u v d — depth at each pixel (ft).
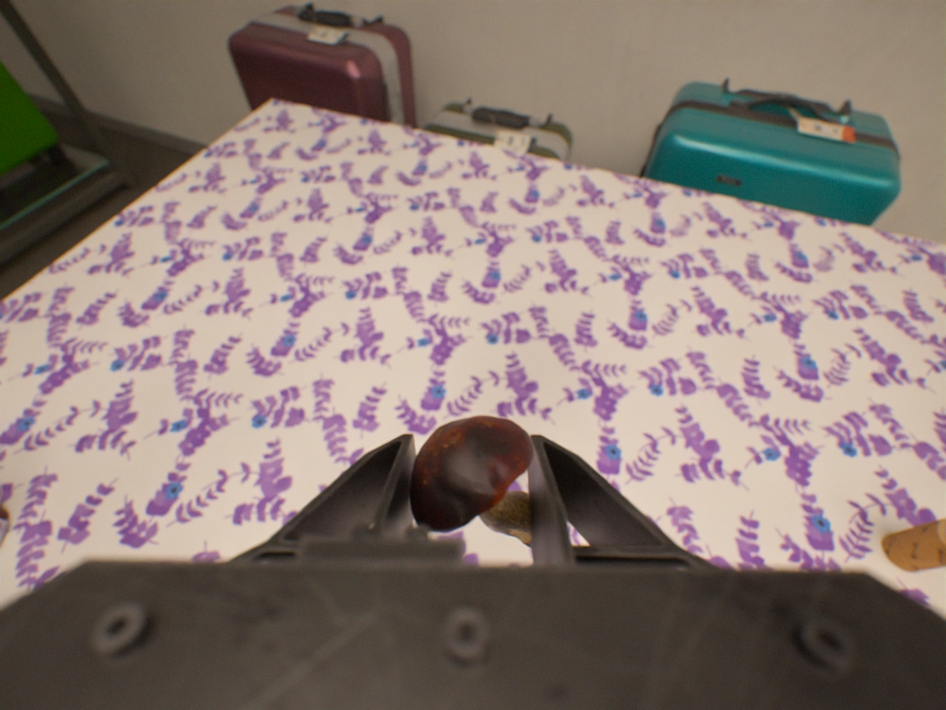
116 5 5.690
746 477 1.423
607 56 3.934
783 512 1.360
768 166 2.682
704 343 1.734
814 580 0.171
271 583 0.172
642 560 0.292
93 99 7.364
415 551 0.194
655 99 4.040
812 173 2.621
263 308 1.820
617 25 3.733
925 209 3.849
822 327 1.785
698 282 1.925
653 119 4.173
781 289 1.905
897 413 1.562
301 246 2.039
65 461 1.437
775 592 0.167
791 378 1.643
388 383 1.617
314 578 0.173
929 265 1.998
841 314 1.826
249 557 0.290
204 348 1.701
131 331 1.746
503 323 1.784
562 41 3.986
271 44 3.462
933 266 1.995
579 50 3.986
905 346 1.733
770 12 3.299
